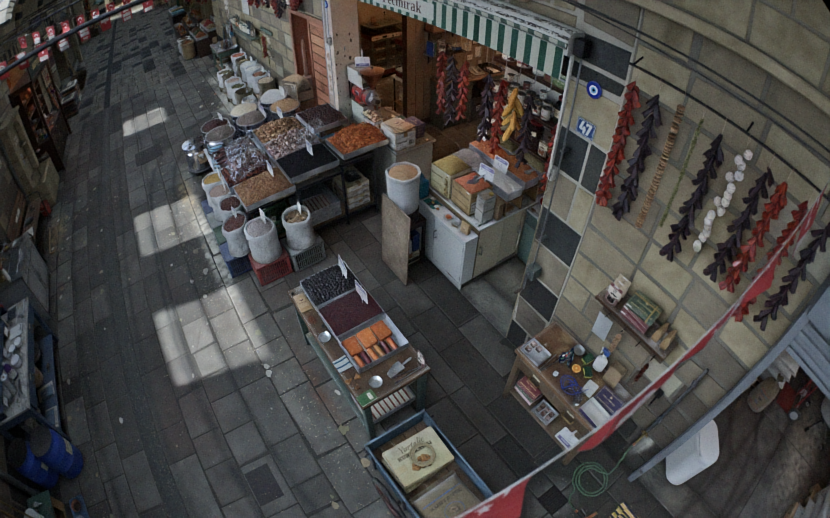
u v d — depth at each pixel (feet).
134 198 19.838
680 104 5.936
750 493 9.470
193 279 16.044
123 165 22.227
